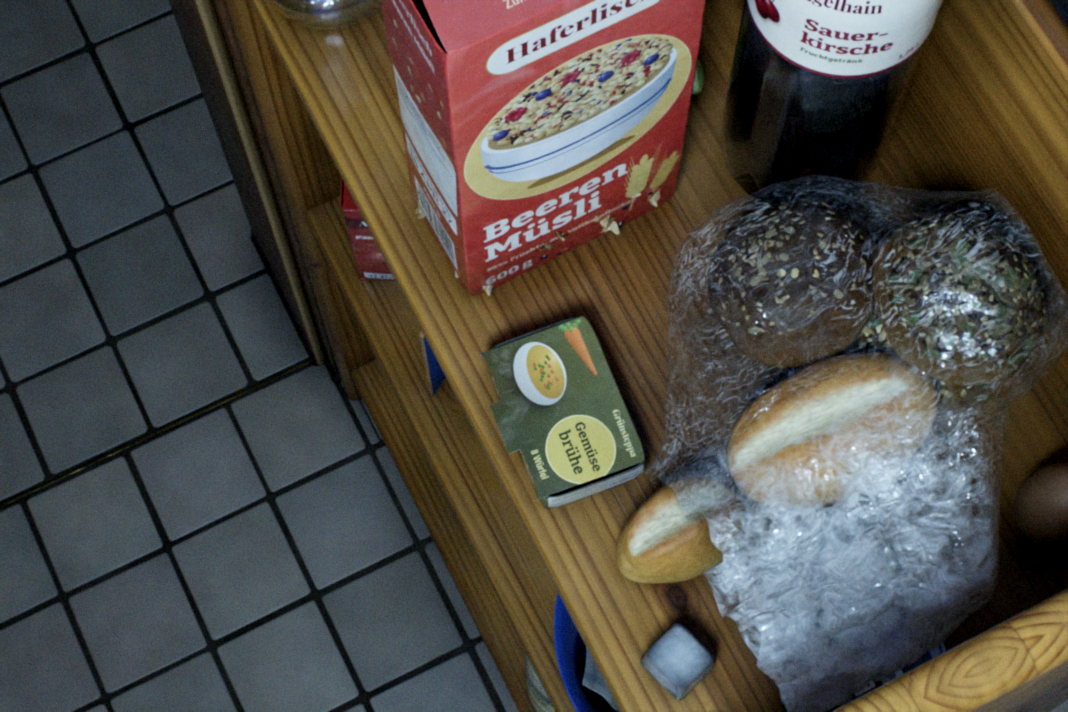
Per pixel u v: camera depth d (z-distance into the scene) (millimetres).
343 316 1579
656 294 967
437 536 1642
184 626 1708
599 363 931
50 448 1771
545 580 1270
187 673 1691
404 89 845
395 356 1330
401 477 1756
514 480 932
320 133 1013
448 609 1711
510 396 925
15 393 1792
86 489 1755
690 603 908
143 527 1741
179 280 1832
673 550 880
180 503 1749
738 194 988
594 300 966
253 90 1205
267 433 1774
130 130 1894
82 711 1681
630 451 914
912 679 686
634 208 967
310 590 1719
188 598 1718
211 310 1820
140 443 1773
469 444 1306
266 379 1795
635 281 970
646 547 884
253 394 1788
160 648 1700
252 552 1732
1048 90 813
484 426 942
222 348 1806
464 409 954
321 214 1371
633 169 921
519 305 966
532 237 931
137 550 1733
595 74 805
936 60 905
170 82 1912
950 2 863
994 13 828
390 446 1673
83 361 1803
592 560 916
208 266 1837
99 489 1755
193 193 1866
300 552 1731
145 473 1760
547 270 973
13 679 1691
